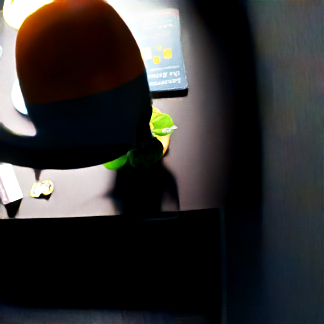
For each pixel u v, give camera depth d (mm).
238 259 1252
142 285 1794
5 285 1846
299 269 567
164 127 662
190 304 1789
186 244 1763
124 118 297
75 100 270
